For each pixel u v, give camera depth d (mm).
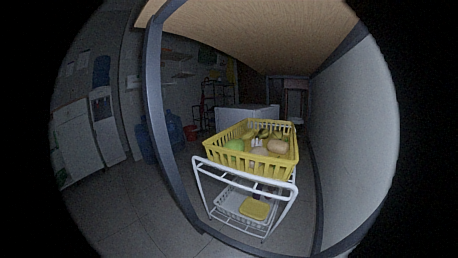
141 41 704
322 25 97
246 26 208
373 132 80
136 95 874
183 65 1313
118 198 419
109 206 315
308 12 80
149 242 228
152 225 332
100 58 520
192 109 1555
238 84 2180
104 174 598
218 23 194
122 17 436
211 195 591
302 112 1638
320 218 189
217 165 248
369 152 90
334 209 175
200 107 1560
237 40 301
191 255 223
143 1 365
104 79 702
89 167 442
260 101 2050
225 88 2274
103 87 589
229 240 218
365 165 98
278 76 916
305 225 281
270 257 134
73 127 278
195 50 1416
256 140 390
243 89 2168
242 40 300
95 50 380
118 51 729
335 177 268
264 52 401
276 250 215
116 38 590
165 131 200
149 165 884
